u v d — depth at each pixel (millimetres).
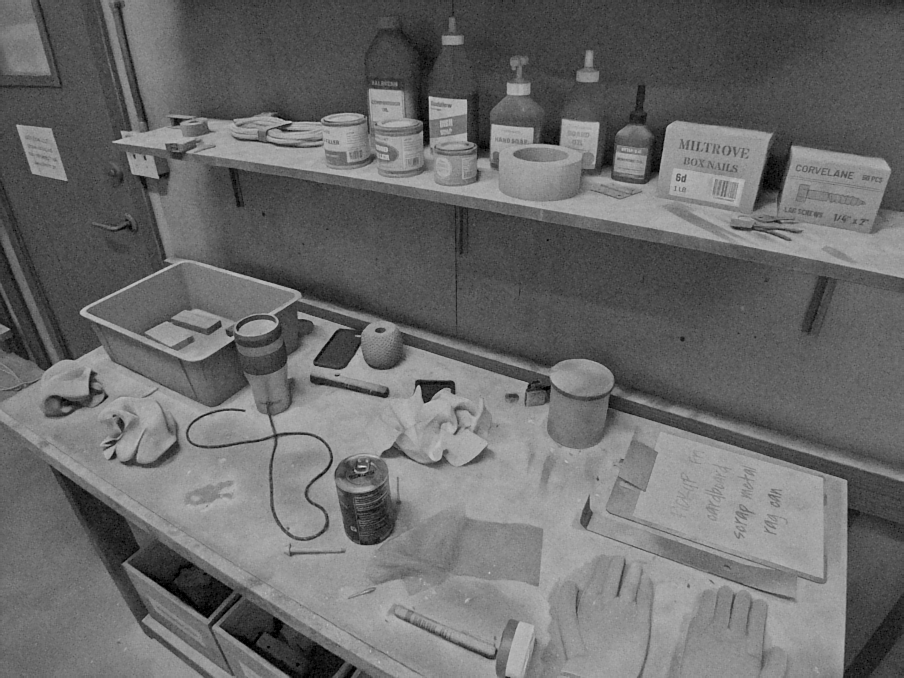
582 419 963
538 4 850
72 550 1836
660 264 949
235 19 1148
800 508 862
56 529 1910
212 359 1057
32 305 2448
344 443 1022
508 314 1157
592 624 704
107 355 1275
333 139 892
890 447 887
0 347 2644
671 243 683
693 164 733
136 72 1377
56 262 2121
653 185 823
